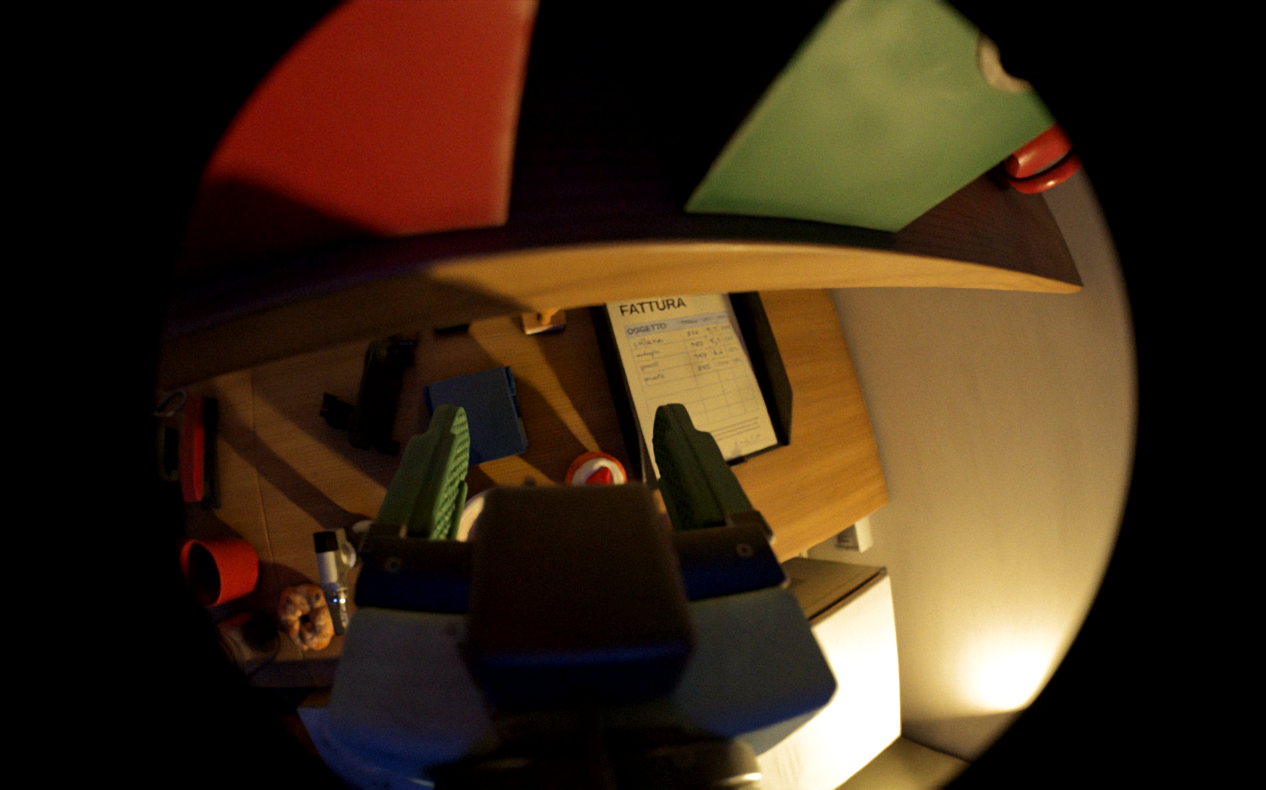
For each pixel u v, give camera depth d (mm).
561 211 66
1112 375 284
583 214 67
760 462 611
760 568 84
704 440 145
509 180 64
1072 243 307
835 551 869
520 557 56
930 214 117
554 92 72
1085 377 326
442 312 71
